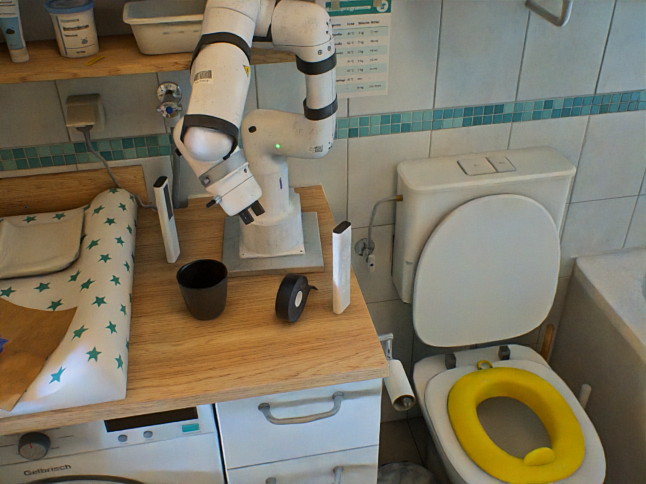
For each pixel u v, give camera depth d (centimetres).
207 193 154.1
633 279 178.1
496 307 167.1
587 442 152.3
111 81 135.6
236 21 98.5
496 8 142.3
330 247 136.6
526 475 143.0
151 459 120.9
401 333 191.4
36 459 112.0
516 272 162.8
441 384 167.4
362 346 112.6
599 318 177.6
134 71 116.3
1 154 139.8
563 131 163.0
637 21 150.2
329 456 123.4
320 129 114.4
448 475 160.0
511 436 176.1
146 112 140.6
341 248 111.4
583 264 183.8
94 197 147.3
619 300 171.0
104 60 117.4
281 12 105.4
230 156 98.7
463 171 154.1
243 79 94.8
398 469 164.9
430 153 159.4
